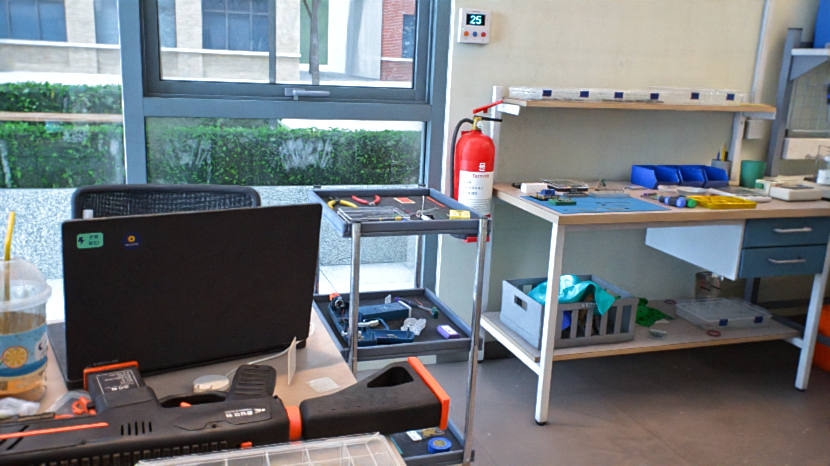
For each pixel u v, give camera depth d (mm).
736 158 3165
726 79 3100
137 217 991
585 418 2573
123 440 829
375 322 1949
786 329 2915
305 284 1181
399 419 957
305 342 1233
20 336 969
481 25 2677
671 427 2540
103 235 978
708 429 2540
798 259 2700
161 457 843
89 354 1037
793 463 2348
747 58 3108
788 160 3311
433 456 1933
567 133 2918
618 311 2651
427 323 2040
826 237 2718
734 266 2638
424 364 2958
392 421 954
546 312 2425
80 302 999
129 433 884
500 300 3002
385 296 2238
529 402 2673
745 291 3370
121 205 1838
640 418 2593
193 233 1043
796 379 2889
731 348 3288
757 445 2449
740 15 3046
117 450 823
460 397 2686
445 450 1976
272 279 1144
